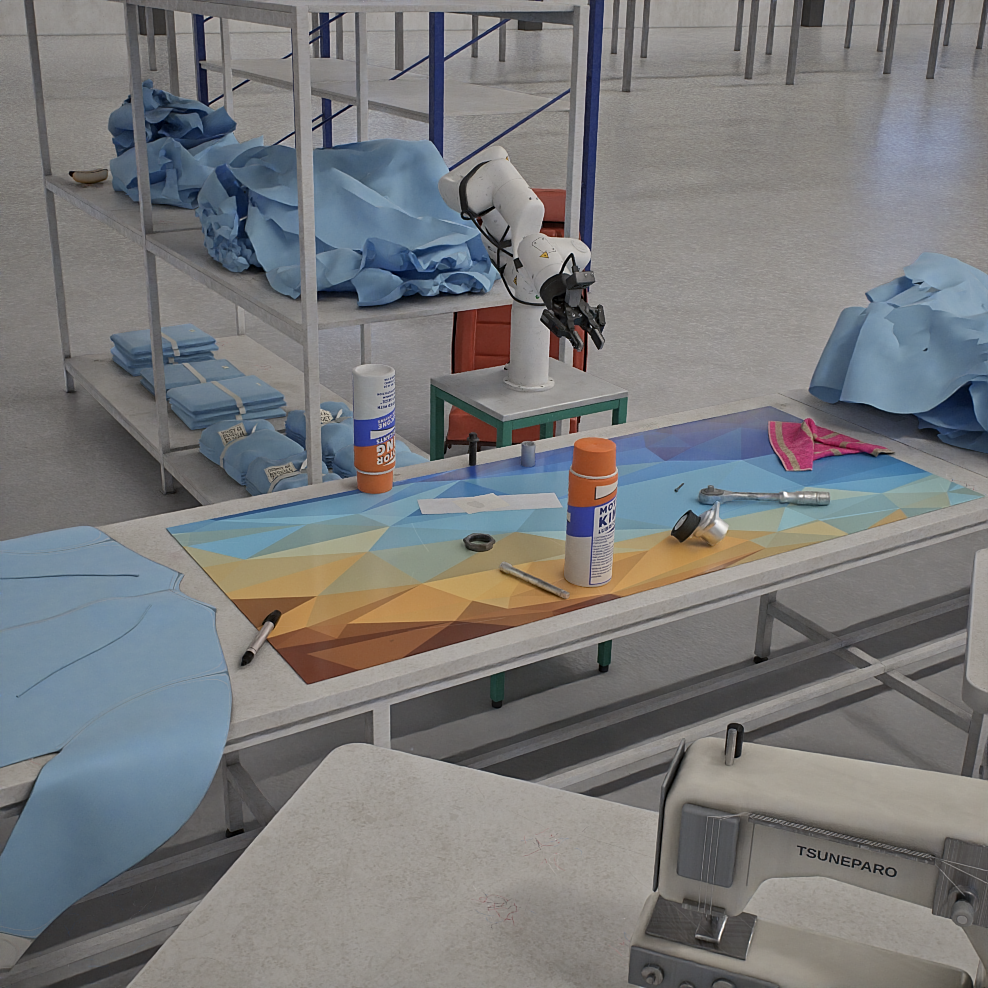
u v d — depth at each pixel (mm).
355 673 1958
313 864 1550
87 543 2346
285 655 1998
